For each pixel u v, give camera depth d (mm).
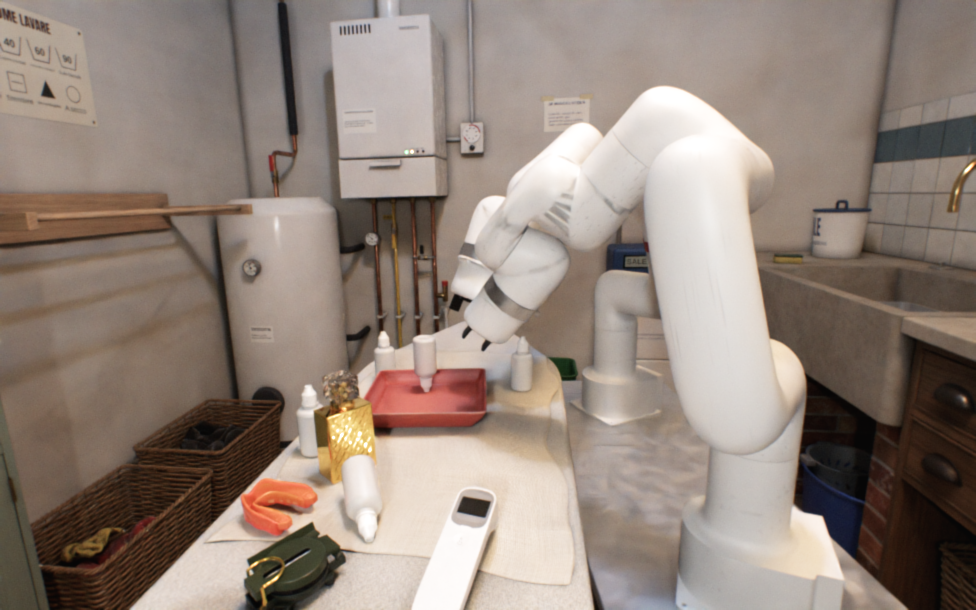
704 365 415
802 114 2281
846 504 1579
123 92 1882
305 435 640
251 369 2324
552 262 629
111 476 1834
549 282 638
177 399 2173
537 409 773
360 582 438
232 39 2559
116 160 1851
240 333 2311
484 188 2546
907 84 2075
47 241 1590
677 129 495
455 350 1075
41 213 1424
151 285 2023
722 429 419
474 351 1064
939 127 1905
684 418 984
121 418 1878
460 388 831
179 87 2178
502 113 2459
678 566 589
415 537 491
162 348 2084
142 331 1977
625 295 925
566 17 2332
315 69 2540
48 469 1596
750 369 399
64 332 1649
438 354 1055
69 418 1667
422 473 605
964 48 1800
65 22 1649
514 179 802
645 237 830
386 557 467
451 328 1263
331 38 2183
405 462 631
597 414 992
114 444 1847
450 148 2528
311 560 424
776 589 489
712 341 408
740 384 403
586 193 560
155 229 2020
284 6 2437
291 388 2329
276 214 2170
